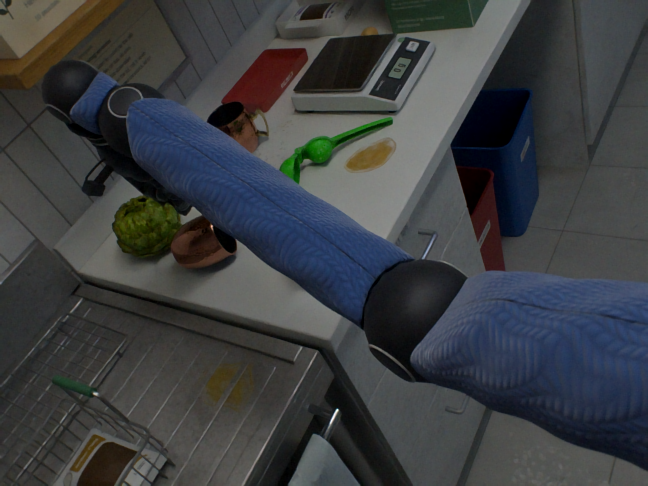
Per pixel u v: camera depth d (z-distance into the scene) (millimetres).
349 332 1060
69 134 1298
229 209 693
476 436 1724
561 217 2105
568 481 1573
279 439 942
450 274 611
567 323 398
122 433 1040
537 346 411
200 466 944
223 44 1599
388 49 1370
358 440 1303
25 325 1256
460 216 1360
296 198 677
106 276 1288
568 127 2113
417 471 1358
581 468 1581
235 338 1074
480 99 2059
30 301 1257
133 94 764
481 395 483
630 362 349
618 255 1935
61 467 1038
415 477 1354
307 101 1378
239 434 955
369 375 1135
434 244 1277
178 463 962
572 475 1578
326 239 648
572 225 2068
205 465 942
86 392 891
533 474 1611
